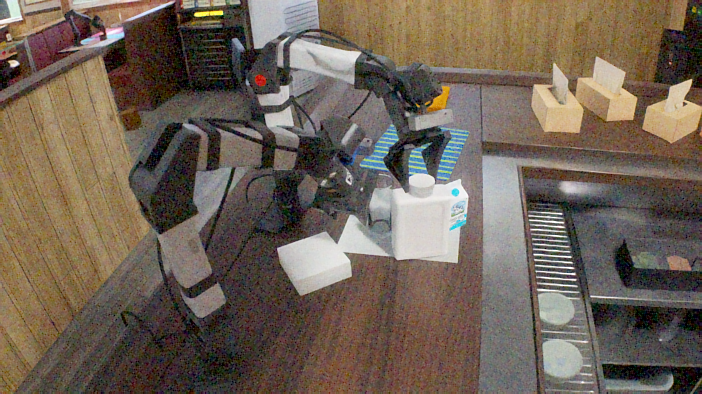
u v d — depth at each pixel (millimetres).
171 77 5259
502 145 1513
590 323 1223
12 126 1926
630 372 1721
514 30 4734
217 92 5309
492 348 860
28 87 1951
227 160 678
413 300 948
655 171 1348
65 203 2311
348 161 860
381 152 1491
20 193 2006
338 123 825
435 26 4930
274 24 4493
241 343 879
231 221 1175
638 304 1283
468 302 930
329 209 975
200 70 5285
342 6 5054
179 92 5440
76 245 2406
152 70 4897
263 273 1048
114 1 5713
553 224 1632
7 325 1934
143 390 776
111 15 5758
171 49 5193
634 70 4585
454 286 973
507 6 4619
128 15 5704
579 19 4481
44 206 2166
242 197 1266
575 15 4472
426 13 4881
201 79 5347
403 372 801
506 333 887
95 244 2559
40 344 2143
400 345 853
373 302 952
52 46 5278
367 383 787
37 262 2130
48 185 2183
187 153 606
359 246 1107
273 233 1160
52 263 2233
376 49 5234
